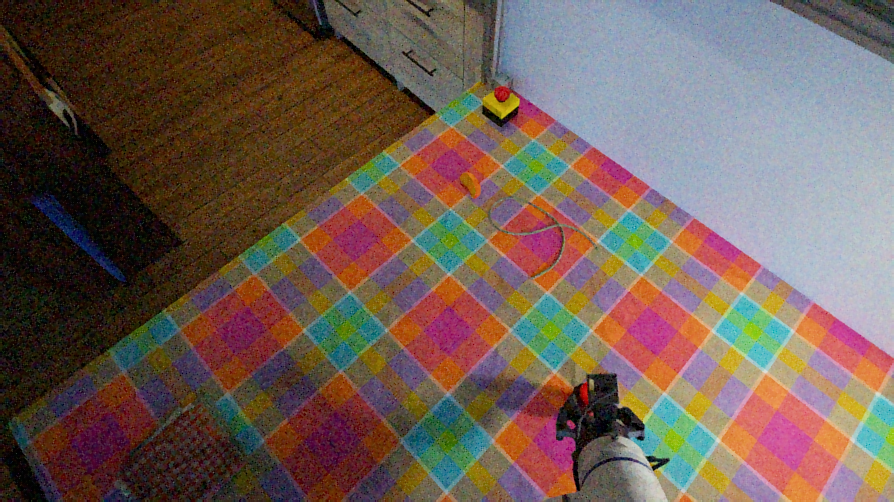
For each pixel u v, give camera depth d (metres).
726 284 1.074
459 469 0.887
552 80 1.212
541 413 0.936
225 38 2.774
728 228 1.102
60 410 0.923
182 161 2.352
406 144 1.248
